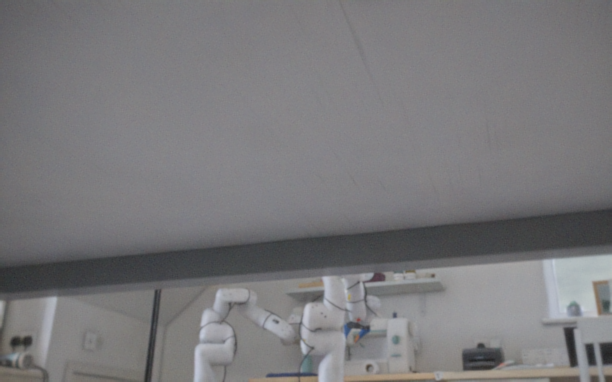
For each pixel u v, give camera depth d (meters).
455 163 0.618
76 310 2.980
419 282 3.062
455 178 0.654
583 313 3.006
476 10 0.397
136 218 0.777
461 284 3.196
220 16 0.403
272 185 0.674
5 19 0.407
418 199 0.712
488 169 0.632
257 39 0.426
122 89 0.488
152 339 0.979
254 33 0.420
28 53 0.443
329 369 2.203
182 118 0.533
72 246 0.893
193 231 0.826
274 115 0.527
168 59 0.449
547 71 0.462
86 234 0.840
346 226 0.804
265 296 3.552
